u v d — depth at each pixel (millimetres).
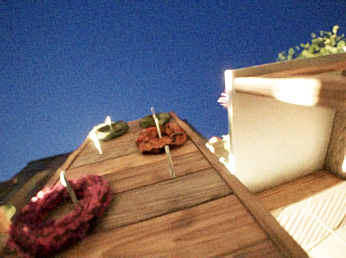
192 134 891
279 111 627
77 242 383
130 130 1208
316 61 582
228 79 552
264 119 625
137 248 346
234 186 460
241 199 411
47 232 352
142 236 372
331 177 741
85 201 434
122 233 389
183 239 347
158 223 399
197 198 455
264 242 305
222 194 450
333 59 595
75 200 526
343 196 4482
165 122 1172
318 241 4439
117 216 445
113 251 348
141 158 751
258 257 282
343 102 239
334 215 4520
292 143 702
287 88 344
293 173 775
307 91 299
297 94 323
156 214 428
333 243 4262
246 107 591
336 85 244
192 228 369
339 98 244
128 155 807
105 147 971
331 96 256
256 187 753
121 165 722
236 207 399
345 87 231
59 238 347
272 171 737
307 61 575
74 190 538
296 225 4302
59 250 368
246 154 668
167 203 458
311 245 4394
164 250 332
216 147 1046
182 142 785
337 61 594
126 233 387
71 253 357
